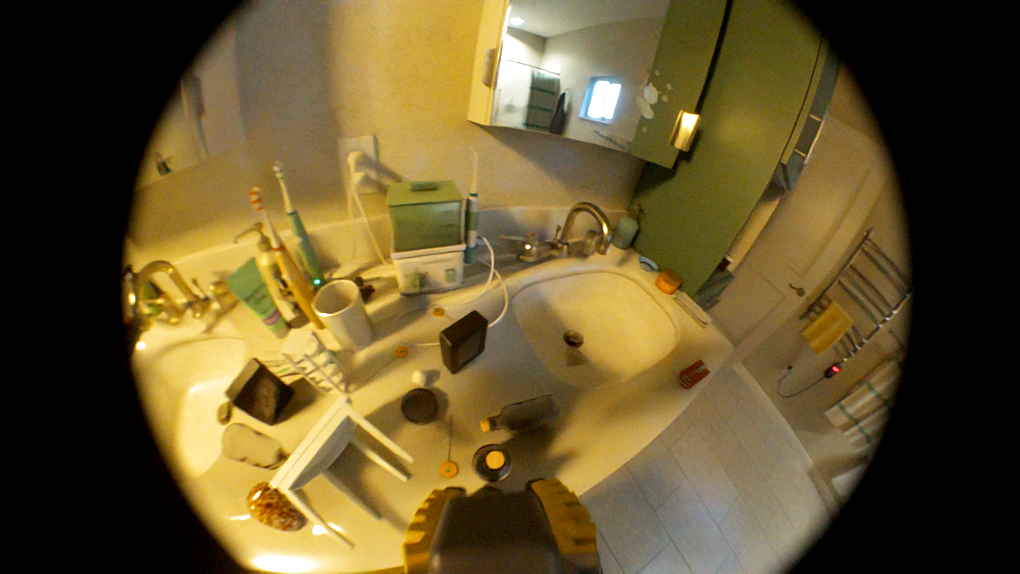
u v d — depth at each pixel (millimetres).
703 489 768
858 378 485
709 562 435
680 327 484
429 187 327
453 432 251
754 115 298
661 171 584
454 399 285
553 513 71
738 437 998
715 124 394
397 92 287
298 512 114
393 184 333
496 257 548
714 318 1545
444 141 385
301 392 226
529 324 618
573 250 640
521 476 223
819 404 738
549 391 319
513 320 412
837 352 637
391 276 436
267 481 119
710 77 350
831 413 602
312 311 279
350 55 208
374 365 293
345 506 148
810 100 167
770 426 1035
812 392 811
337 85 231
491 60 229
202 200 187
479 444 246
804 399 863
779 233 983
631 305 653
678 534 598
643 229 695
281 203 299
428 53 261
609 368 552
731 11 201
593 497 780
